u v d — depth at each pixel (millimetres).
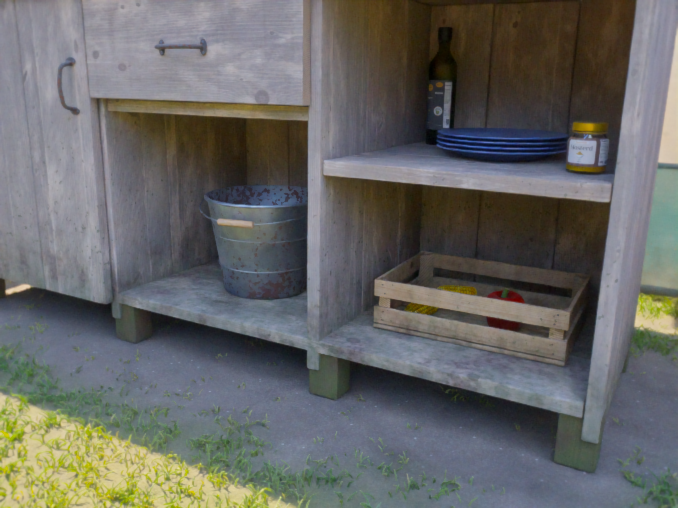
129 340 1636
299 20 1156
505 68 1549
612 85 1444
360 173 1207
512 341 1262
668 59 1268
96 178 1515
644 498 1044
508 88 1556
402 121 1543
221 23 1239
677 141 1639
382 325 1394
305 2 1153
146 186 1637
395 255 1621
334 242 1332
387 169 1178
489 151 1244
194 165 1781
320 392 1370
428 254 1595
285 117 1261
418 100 1609
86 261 1590
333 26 1208
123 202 1579
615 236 1004
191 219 1802
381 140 1457
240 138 1941
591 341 1351
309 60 1191
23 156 1620
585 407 1088
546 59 1500
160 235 1705
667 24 1117
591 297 1568
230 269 1565
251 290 1564
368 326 1415
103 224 1552
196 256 1842
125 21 1357
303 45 1167
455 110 1631
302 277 1602
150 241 1677
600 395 1070
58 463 1117
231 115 1324
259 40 1206
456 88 1617
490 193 1635
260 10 1191
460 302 1296
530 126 1551
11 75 1574
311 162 1246
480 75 1581
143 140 1607
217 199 1665
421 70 1598
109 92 1426
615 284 1020
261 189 1746
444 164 1207
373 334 1371
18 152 1626
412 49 1534
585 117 1486
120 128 1539
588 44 1449
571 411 1100
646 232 1439
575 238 1556
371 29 1342
